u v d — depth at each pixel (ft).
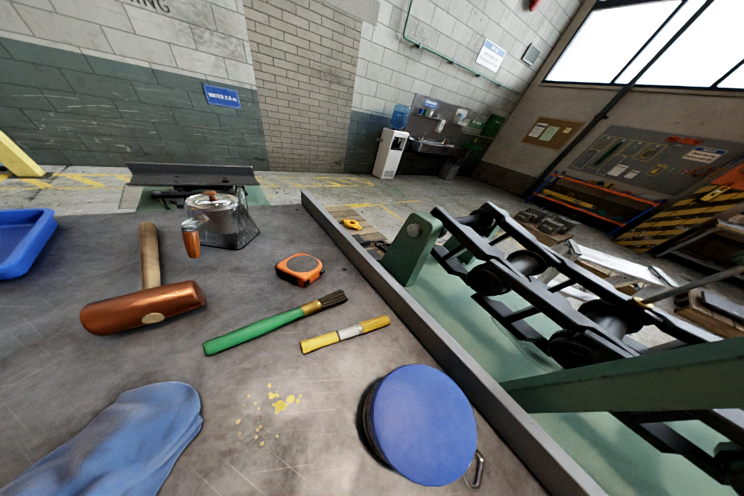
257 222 1.753
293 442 0.697
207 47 6.285
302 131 9.327
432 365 1.008
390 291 1.200
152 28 5.608
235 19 6.129
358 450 0.710
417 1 7.734
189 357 0.845
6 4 4.554
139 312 0.823
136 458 0.562
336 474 0.655
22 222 1.230
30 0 4.636
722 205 8.126
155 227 1.386
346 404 0.812
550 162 13.850
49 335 0.817
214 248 1.396
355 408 0.807
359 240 5.556
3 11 4.594
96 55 5.529
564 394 0.830
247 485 0.605
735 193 7.847
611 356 0.961
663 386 0.598
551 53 12.347
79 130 6.364
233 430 0.694
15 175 5.777
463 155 15.972
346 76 8.504
